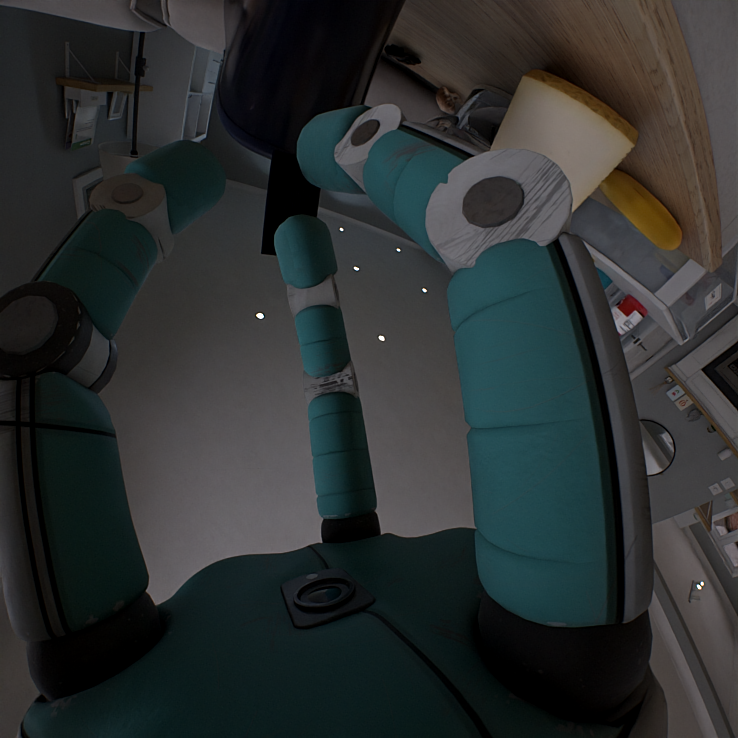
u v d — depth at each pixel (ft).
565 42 0.382
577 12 0.288
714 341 5.219
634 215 0.770
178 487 3.568
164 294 5.904
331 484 0.248
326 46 0.295
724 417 4.811
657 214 0.714
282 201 0.420
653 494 6.343
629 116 0.466
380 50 0.339
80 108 2.539
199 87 4.748
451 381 8.668
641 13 0.211
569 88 0.449
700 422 5.567
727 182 0.503
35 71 1.735
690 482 5.491
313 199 0.450
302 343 0.305
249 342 6.152
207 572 0.170
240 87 0.323
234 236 9.038
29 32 1.395
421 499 5.280
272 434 4.913
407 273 13.541
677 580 6.591
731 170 0.470
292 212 0.437
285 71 0.307
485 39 0.546
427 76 1.104
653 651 4.217
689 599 6.020
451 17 0.518
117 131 3.983
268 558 0.195
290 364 6.264
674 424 6.219
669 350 6.582
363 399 6.517
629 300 1.830
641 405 7.222
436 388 8.063
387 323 9.342
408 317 10.312
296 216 0.274
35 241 2.805
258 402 5.233
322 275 0.293
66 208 3.310
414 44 0.802
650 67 0.292
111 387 3.980
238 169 11.836
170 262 6.723
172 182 0.164
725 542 7.829
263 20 0.264
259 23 0.269
